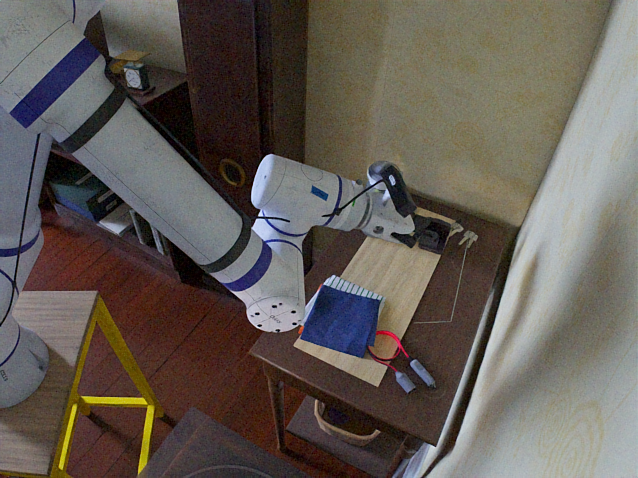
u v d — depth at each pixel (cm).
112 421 150.8
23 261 80.1
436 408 88.3
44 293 101.0
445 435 104.8
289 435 152.5
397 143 137.0
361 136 142.0
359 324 100.8
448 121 123.6
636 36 52.0
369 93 130.5
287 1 107.4
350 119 139.9
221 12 108.2
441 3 103.1
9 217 69.6
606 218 43.7
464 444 73.7
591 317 37.2
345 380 92.5
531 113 109.7
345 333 99.0
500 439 51.1
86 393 157.9
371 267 116.3
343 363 95.2
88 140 46.2
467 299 110.0
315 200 74.5
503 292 113.3
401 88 124.3
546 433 35.9
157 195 53.3
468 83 113.4
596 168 56.2
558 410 35.6
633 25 55.4
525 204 127.5
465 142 125.1
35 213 76.8
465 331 102.8
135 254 208.2
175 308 190.7
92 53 44.0
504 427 51.9
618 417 23.9
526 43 99.1
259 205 74.0
